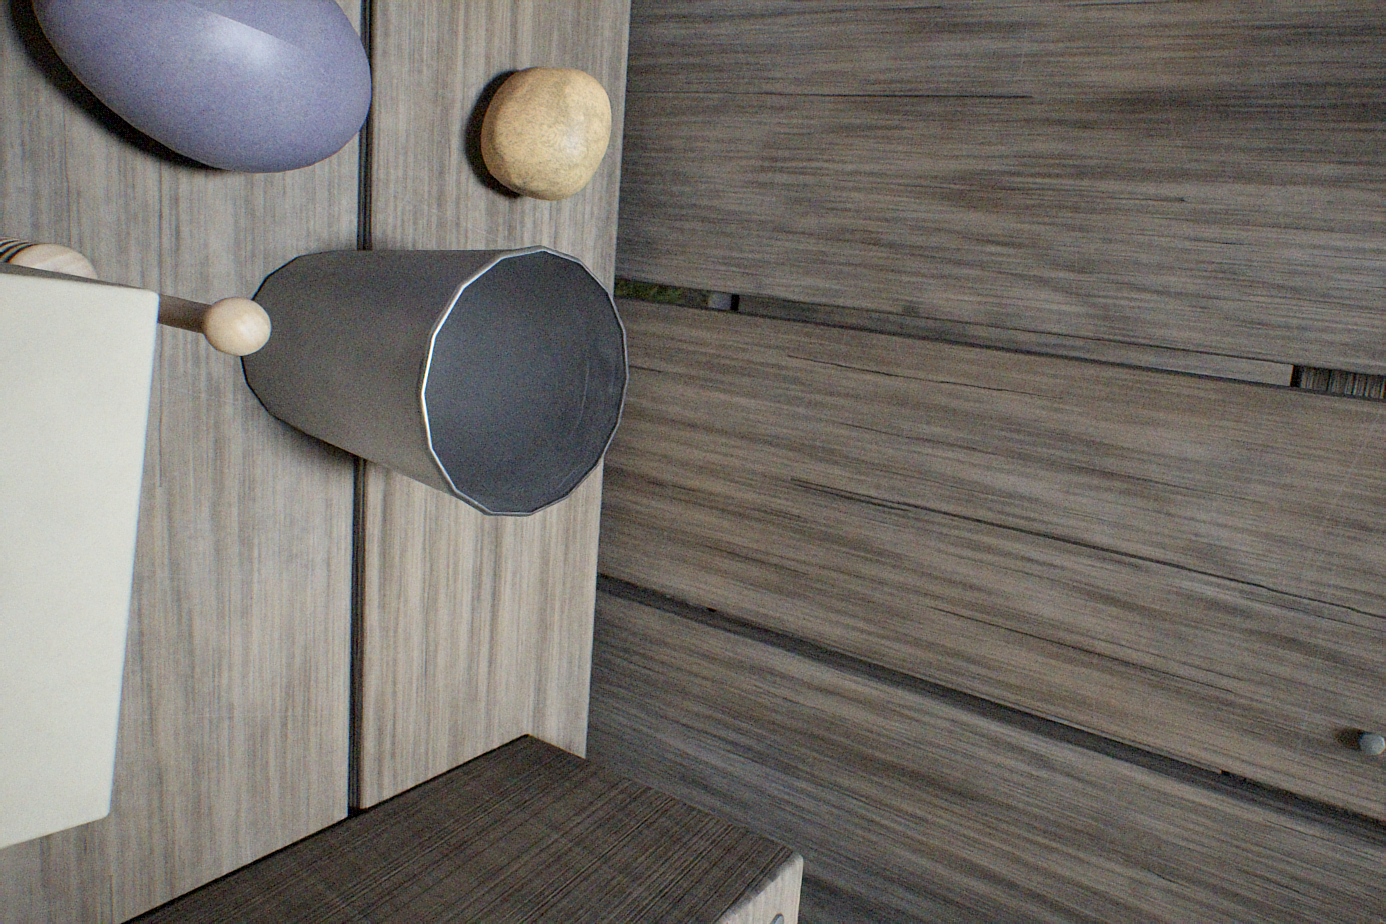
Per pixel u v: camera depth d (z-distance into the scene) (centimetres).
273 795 35.2
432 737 40.9
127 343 17.8
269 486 33.2
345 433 29.6
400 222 35.6
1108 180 35.3
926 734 41.1
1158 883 36.8
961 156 37.9
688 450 46.0
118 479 18.1
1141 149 34.6
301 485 34.1
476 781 41.2
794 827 45.0
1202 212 33.8
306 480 34.3
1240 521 34.2
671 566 47.2
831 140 40.6
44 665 17.6
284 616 34.4
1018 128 36.7
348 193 33.8
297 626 34.9
